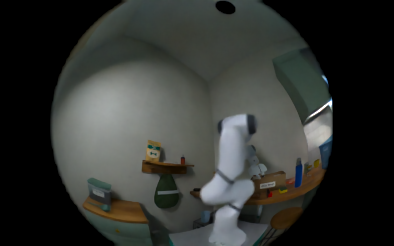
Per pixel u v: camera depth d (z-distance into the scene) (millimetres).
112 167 433
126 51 733
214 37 1014
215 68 1661
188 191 791
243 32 766
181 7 444
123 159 522
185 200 722
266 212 368
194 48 1265
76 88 235
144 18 515
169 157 808
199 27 852
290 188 213
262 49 916
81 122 305
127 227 128
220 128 422
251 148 594
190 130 1111
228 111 1330
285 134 591
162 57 1209
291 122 547
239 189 264
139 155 627
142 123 733
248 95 1107
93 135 385
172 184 674
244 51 1146
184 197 732
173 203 580
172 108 1029
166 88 1061
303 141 368
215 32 914
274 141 687
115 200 296
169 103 1021
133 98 727
